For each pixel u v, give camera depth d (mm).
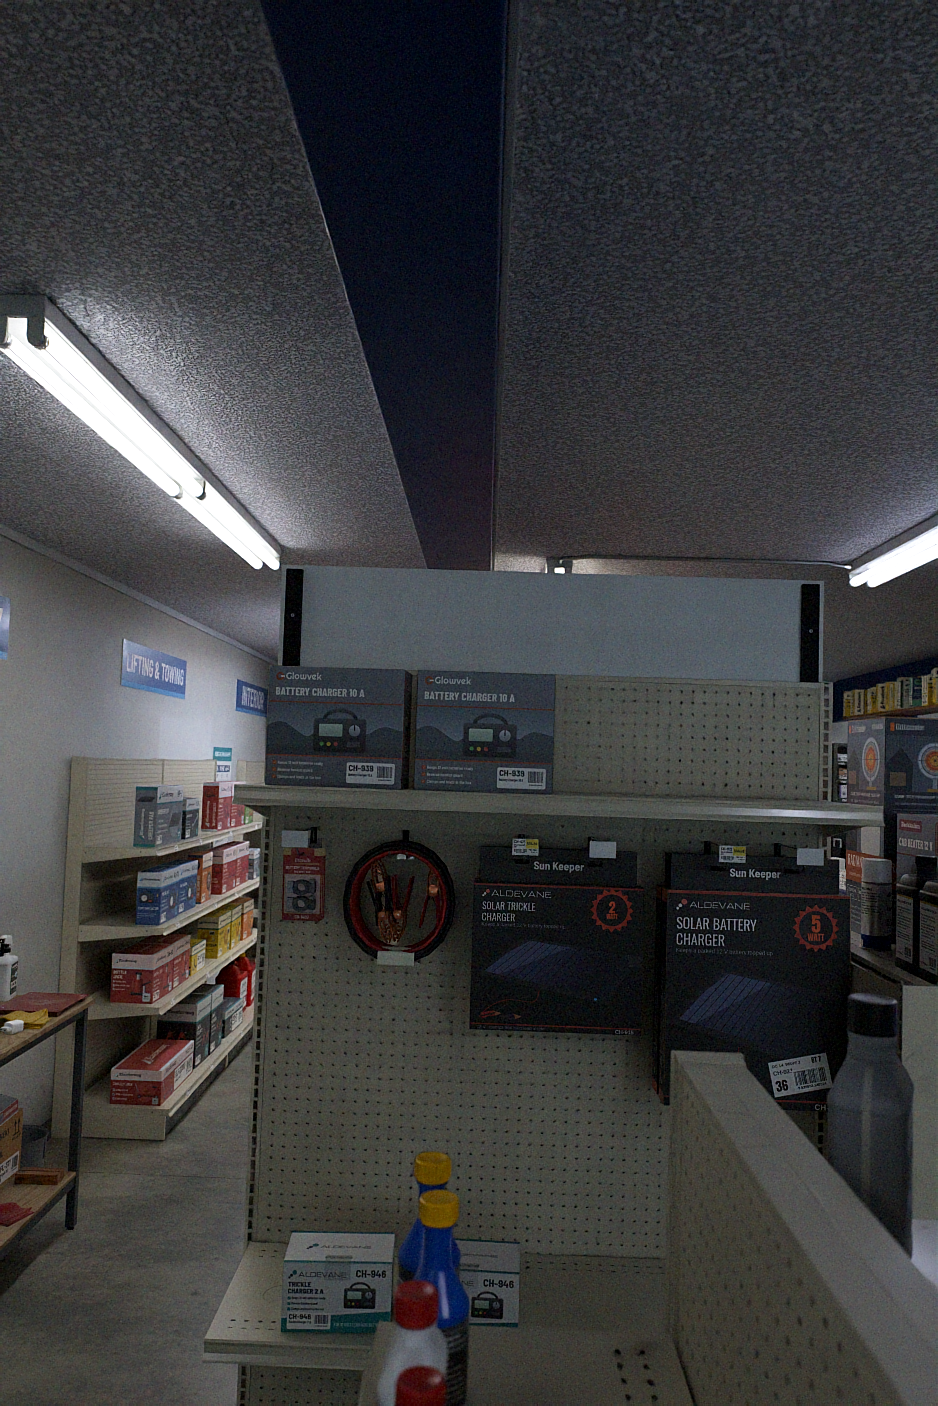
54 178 1685
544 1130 2246
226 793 6586
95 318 2223
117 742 5729
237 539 4199
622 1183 2295
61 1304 3491
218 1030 6100
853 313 2078
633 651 2326
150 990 5093
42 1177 3909
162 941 5481
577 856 2178
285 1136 2256
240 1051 6571
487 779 2030
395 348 1526
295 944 2279
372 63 906
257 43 1351
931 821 2228
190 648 7069
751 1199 810
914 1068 1840
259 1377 2228
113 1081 5054
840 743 10349
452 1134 2249
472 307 1381
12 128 1553
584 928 2145
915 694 7471
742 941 2117
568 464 3173
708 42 1321
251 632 7674
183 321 2223
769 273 1924
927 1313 591
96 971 5330
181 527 4227
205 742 7523
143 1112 5005
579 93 1429
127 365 2485
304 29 866
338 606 2344
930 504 3493
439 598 2341
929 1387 519
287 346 2339
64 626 4965
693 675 2321
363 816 2292
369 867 2218
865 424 2726
